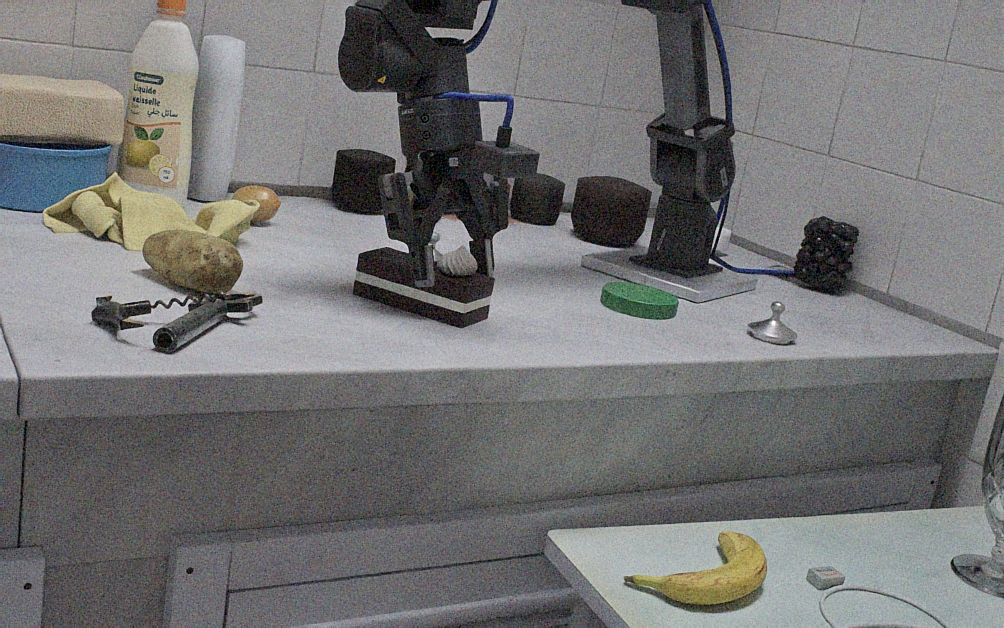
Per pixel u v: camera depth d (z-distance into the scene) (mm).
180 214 1135
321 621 938
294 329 929
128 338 840
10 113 1148
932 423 1318
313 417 902
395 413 940
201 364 813
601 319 1122
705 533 1056
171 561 865
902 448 1302
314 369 845
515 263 1302
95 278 974
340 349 899
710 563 996
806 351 1129
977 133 1306
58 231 1099
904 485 1290
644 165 1744
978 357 1255
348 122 1483
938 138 1354
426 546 969
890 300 1419
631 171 1735
